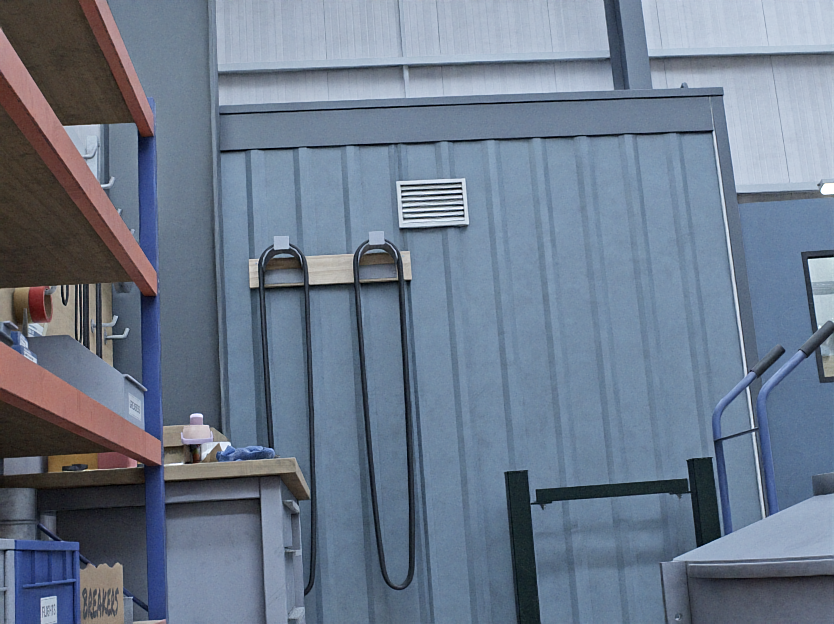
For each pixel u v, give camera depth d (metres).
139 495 2.627
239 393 4.438
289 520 3.061
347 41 9.683
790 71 9.929
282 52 9.619
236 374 4.453
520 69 9.742
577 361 4.563
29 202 2.000
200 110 4.531
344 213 4.624
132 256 2.300
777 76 9.909
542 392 4.526
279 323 4.508
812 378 4.789
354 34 9.701
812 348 2.801
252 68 9.355
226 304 4.509
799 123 9.828
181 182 4.462
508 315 4.571
